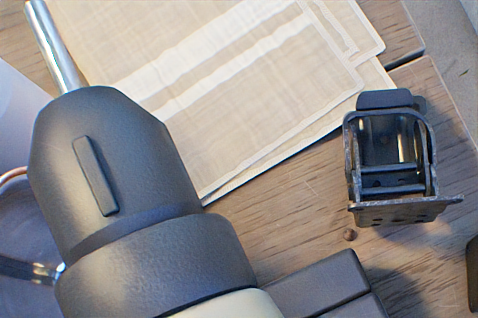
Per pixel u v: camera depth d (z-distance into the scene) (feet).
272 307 0.728
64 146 0.700
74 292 0.684
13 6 1.538
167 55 1.508
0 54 1.525
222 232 0.721
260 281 1.473
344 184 1.499
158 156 0.725
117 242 0.671
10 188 1.187
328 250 1.482
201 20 1.518
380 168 1.431
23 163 1.369
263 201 1.493
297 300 1.334
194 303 0.677
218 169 1.483
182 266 0.675
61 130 0.707
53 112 0.724
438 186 1.368
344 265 1.343
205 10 1.521
